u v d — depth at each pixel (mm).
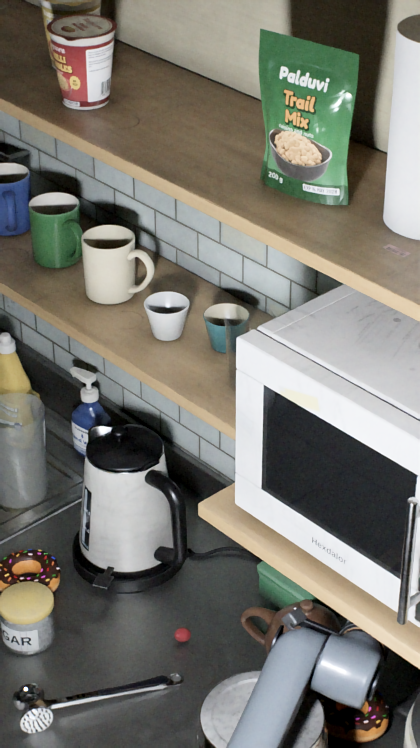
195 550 2357
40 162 2473
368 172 1808
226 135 1898
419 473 1487
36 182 2507
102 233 2193
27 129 2464
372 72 1823
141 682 2093
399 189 1645
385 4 1765
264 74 1709
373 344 1616
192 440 2453
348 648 1733
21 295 2205
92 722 2050
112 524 2225
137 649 2170
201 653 2163
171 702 2081
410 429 1485
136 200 2307
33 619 2120
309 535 1672
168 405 2467
